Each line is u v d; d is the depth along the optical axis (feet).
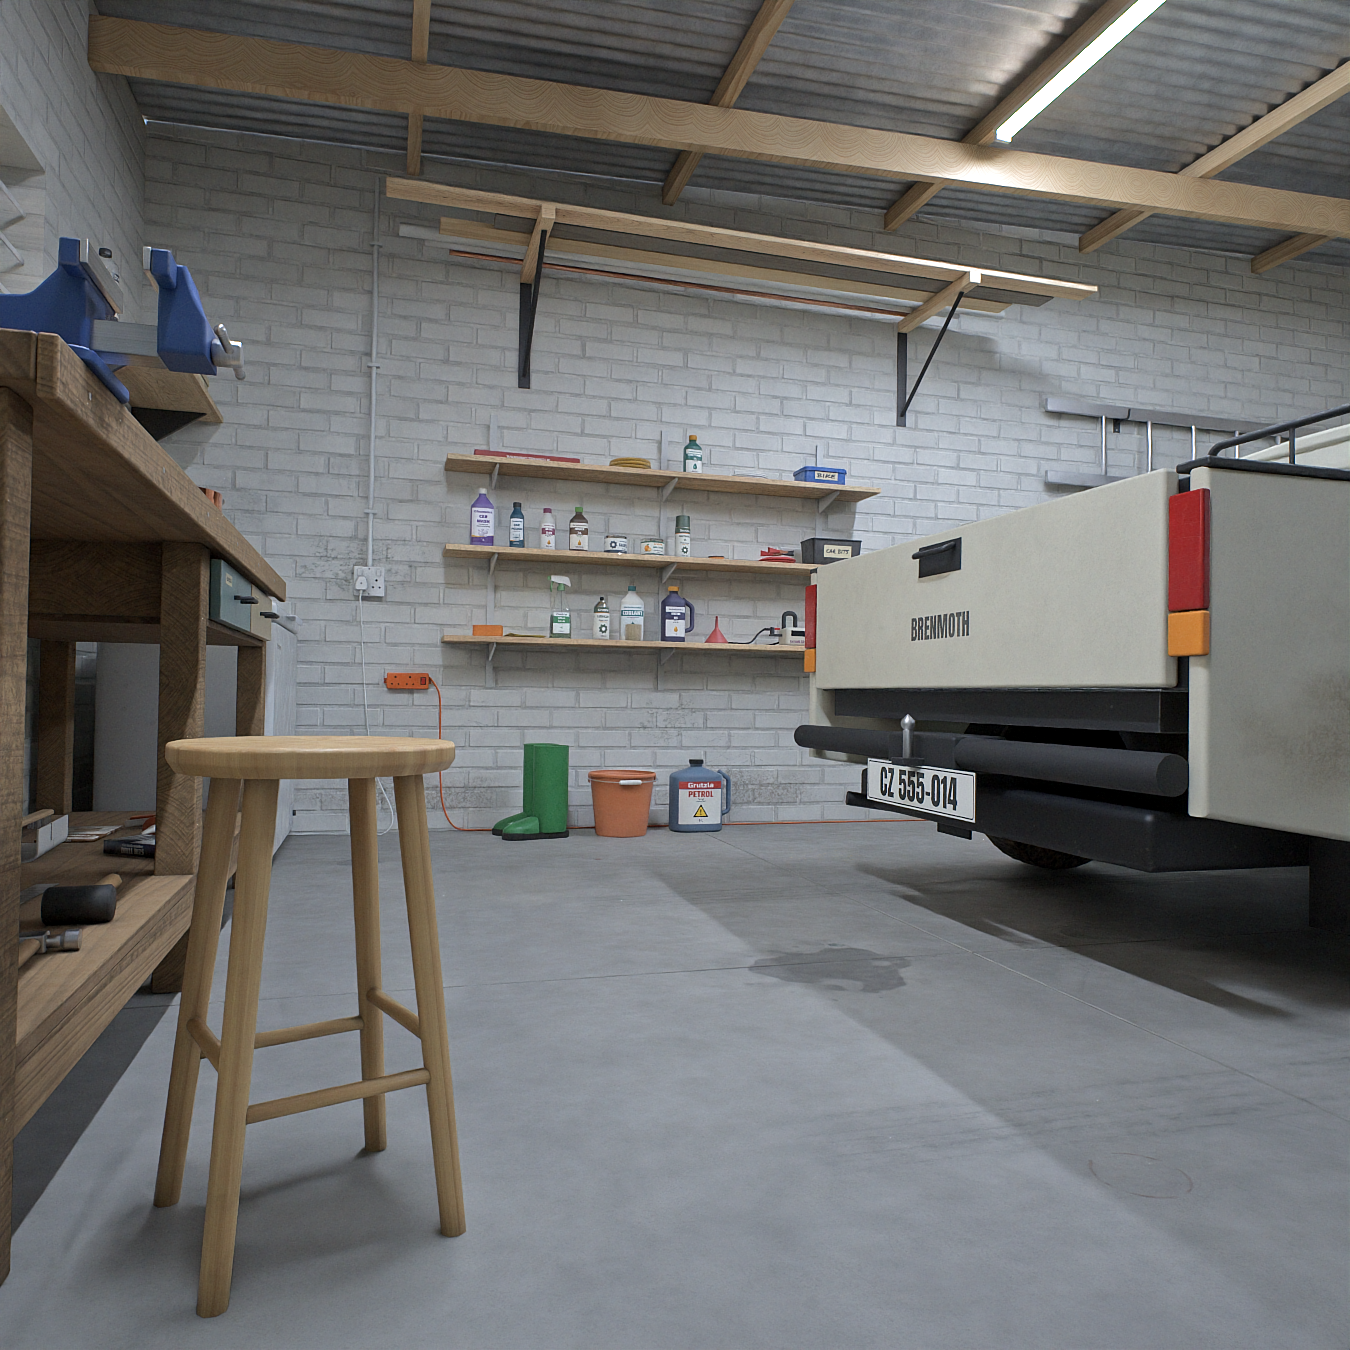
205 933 3.615
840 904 9.112
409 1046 5.298
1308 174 14.775
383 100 11.007
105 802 9.692
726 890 9.687
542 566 13.992
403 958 7.041
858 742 9.249
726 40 11.373
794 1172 3.960
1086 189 13.616
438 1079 3.470
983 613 7.654
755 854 11.925
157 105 12.274
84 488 4.586
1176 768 5.722
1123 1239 3.503
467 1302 3.083
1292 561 5.814
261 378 12.984
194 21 10.775
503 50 11.432
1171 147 13.849
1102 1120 4.496
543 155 13.639
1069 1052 5.361
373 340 13.308
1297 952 7.605
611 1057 5.183
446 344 13.658
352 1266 3.266
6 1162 3.141
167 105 12.289
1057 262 16.473
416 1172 3.912
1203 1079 5.006
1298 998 6.413
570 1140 4.213
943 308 15.091
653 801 14.404
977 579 7.740
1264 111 13.028
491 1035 5.488
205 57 10.500
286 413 13.065
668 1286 3.183
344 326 13.284
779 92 12.387
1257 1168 4.055
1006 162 13.261
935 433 15.786
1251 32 11.403
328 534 13.193
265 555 12.970
